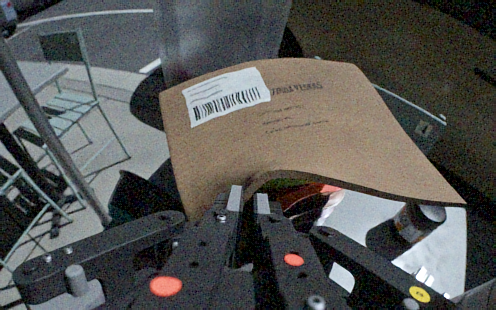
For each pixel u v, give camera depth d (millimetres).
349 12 877
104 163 1452
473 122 879
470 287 1058
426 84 920
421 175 143
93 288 63
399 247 365
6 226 1250
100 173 1414
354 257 72
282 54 1271
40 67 738
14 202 1334
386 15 789
